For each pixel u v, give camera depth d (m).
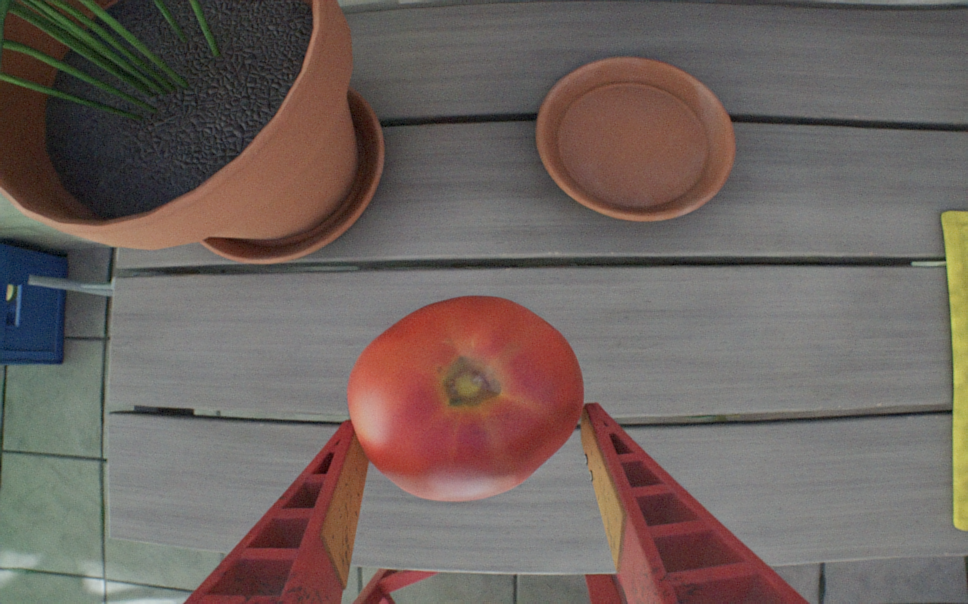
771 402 0.313
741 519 0.305
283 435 0.334
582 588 1.013
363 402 0.139
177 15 0.231
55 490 1.129
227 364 0.343
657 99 0.335
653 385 0.320
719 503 0.308
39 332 1.099
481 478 0.136
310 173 0.254
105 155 0.224
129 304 0.355
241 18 0.227
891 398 0.306
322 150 0.250
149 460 0.340
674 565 0.111
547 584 1.020
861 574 0.967
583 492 0.316
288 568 0.107
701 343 0.321
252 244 0.344
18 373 1.176
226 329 0.346
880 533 0.296
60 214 0.203
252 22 0.227
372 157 0.336
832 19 0.341
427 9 0.366
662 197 0.326
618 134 0.334
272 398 0.338
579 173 0.333
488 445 0.133
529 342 0.142
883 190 0.323
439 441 0.132
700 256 0.330
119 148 0.224
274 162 0.201
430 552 0.318
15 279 1.041
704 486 0.310
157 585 1.083
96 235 0.195
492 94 0.352
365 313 0.340
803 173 0.329
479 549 0.316
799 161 0.330
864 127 0.343
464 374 0.142
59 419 1.151
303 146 0.209
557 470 0.319
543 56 0.353
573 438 0.320
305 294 0.345
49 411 1.156
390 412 0.134
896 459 0.301
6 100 0.218
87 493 1.121
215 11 0.229
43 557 1.110
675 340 0.323
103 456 1.132
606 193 0.330
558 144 0.336
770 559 0.300
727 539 0.102
